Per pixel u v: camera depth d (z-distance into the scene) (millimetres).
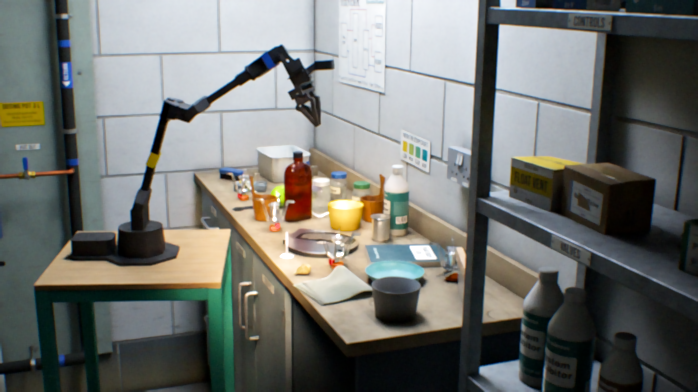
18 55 2814
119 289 2046
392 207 2338
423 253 2155
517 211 1401
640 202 1274
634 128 1513
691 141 1380
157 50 3001
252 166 3246
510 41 1887
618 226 1272
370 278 1972
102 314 3151
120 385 3273
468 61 2078
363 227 2445
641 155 1501
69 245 2336
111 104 2990
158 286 2046
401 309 1730
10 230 2949
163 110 2141
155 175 3113
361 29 2729
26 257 2994
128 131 3036
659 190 1463
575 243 1227
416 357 1717
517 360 1658
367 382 1689
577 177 1330
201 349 3358
